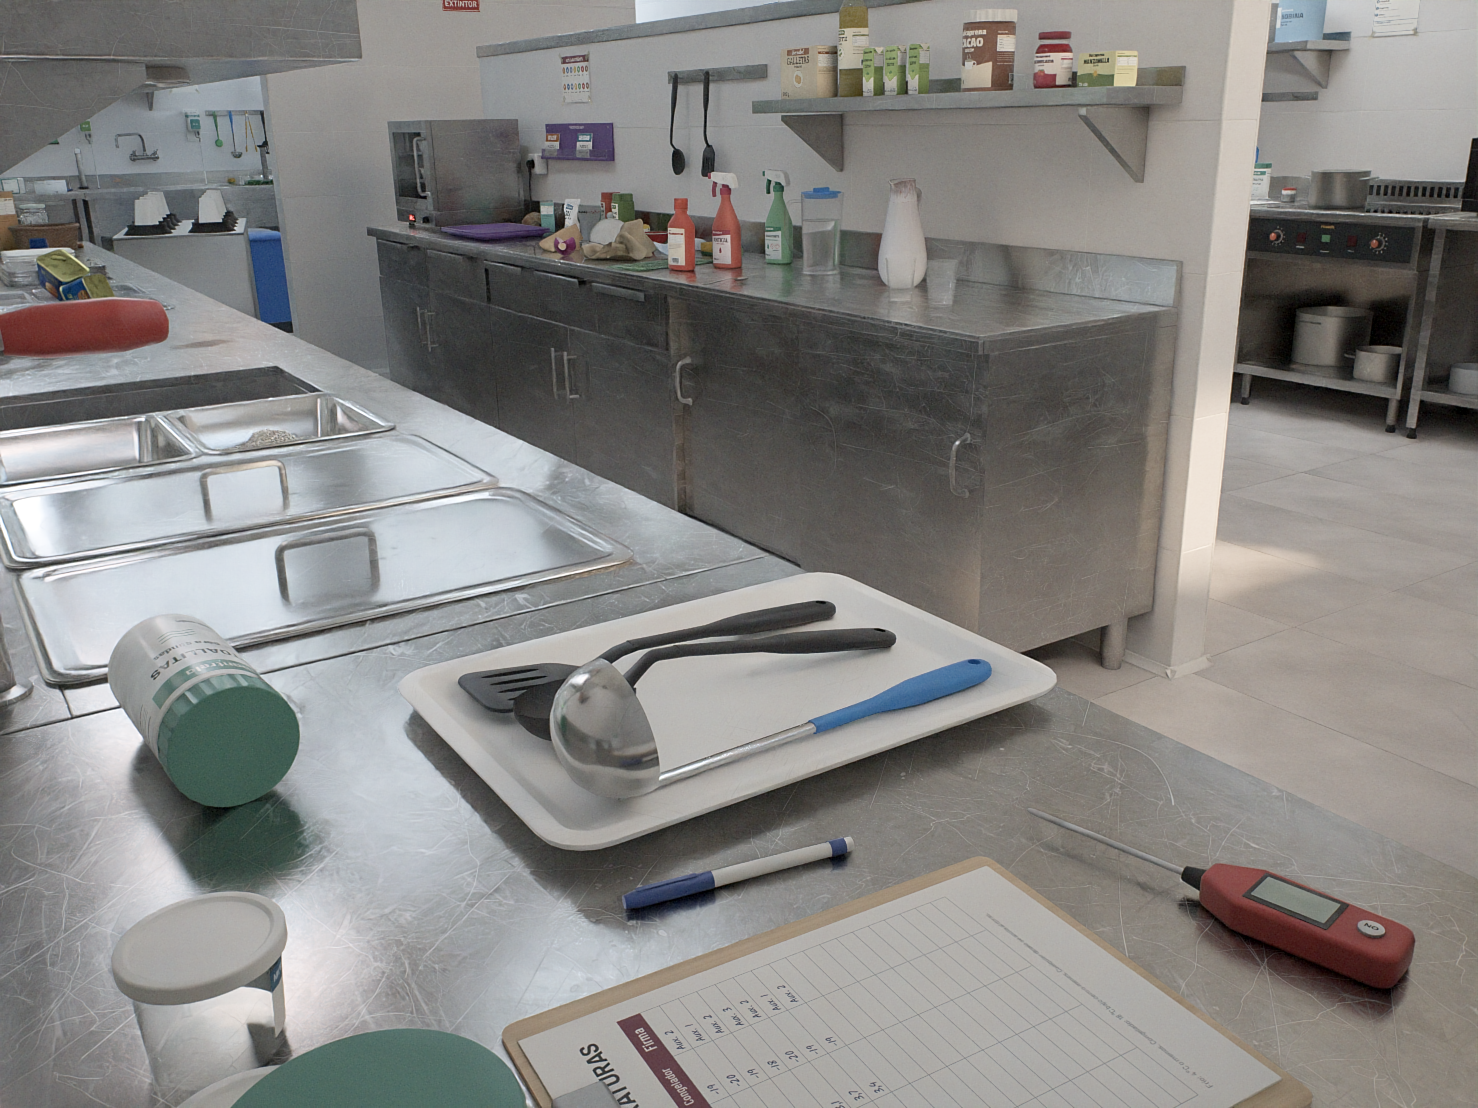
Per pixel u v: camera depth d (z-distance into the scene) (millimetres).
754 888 724
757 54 3963
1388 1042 596
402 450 1712
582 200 5128
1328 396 5990
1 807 828
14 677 995
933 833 776
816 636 988
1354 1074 577
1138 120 2789
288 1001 638
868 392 2913
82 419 2200
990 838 769
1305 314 5716
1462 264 5204
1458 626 3323
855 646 1005
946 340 2605
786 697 951
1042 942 665
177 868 755
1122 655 3094
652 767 766
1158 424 2895
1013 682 954
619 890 725
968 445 2667
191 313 3031
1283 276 5830
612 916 701
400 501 1473
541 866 750
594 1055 591
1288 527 4133
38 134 911
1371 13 5706
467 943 681
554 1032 606
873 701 912
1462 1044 594
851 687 966
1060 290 3083
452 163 5204
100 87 925
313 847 774
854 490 3029
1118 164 2902
